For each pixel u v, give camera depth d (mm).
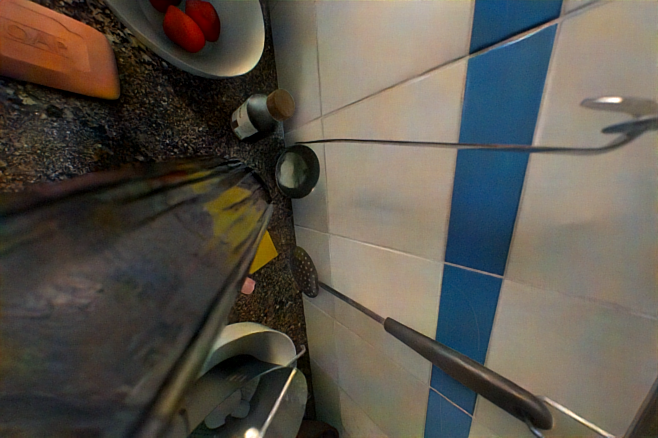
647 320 118
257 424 274
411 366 263
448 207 185
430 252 207
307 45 266
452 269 194
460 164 169
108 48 171
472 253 178
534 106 131
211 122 258
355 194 265
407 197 211
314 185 300
